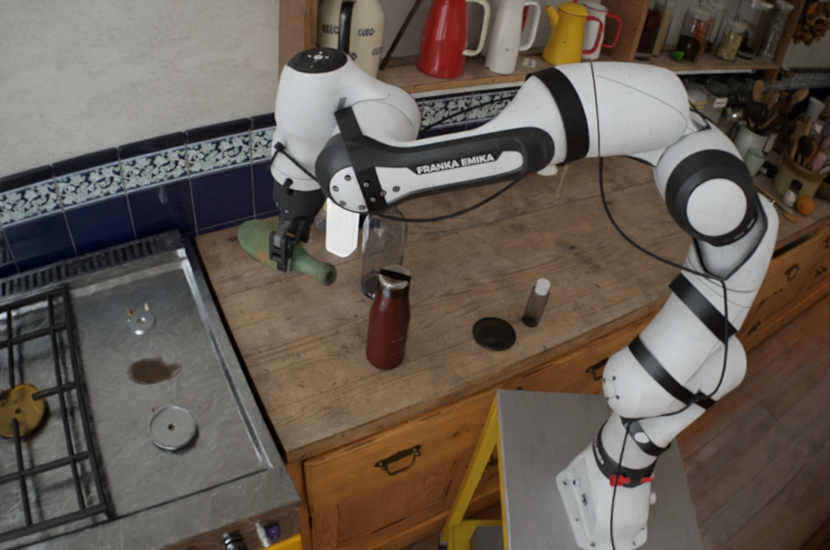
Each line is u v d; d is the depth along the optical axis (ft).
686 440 7.011
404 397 3.645
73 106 3.351
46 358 3.433
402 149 2.001
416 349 3.941
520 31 4.169
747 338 7.878
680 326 2.400
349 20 3.350
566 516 3.249
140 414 3.257
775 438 7.102
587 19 4.459
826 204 6.320
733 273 2.130
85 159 3.588
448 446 4.330
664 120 1.906
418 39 4.381
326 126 2.249
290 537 3.394
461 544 5.098
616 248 5.004
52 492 2.780
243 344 3.803
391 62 4.295
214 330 3.754
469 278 4.508
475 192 5.368
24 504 2.562
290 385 3.612
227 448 3.185
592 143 2.014
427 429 3.952
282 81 2.153
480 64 4.465
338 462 3.653
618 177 5.916
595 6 4.778
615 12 4.856
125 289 3.974
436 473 4.909
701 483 6.536
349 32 3.404
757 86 6.366
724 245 2.033
